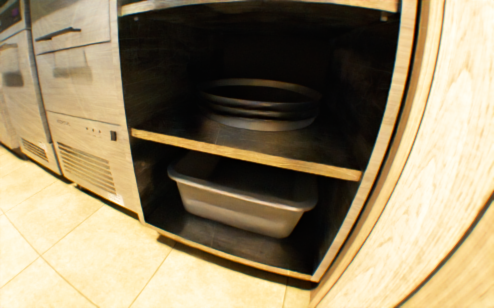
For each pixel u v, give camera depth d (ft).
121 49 1.148
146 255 1.740
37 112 2.122
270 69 2.602
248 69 2.725
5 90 2.490
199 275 1.568
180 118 1.547
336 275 0.957
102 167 1.924
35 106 2.099
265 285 1.451
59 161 2.462
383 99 0.707
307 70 2.405
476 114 0.283
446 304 0.232
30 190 2.454
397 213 0.579
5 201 2.160
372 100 0.829
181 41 1.744
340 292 0.819
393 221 0.590
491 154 0.231
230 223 1.610
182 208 1.845
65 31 1.284
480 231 0.219
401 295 0.397
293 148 1.087
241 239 1.507
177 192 2.062
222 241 1.494
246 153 1.075
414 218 0.471
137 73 1.324
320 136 1.239
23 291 1.178
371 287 0.575
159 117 1.571
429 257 0.349
